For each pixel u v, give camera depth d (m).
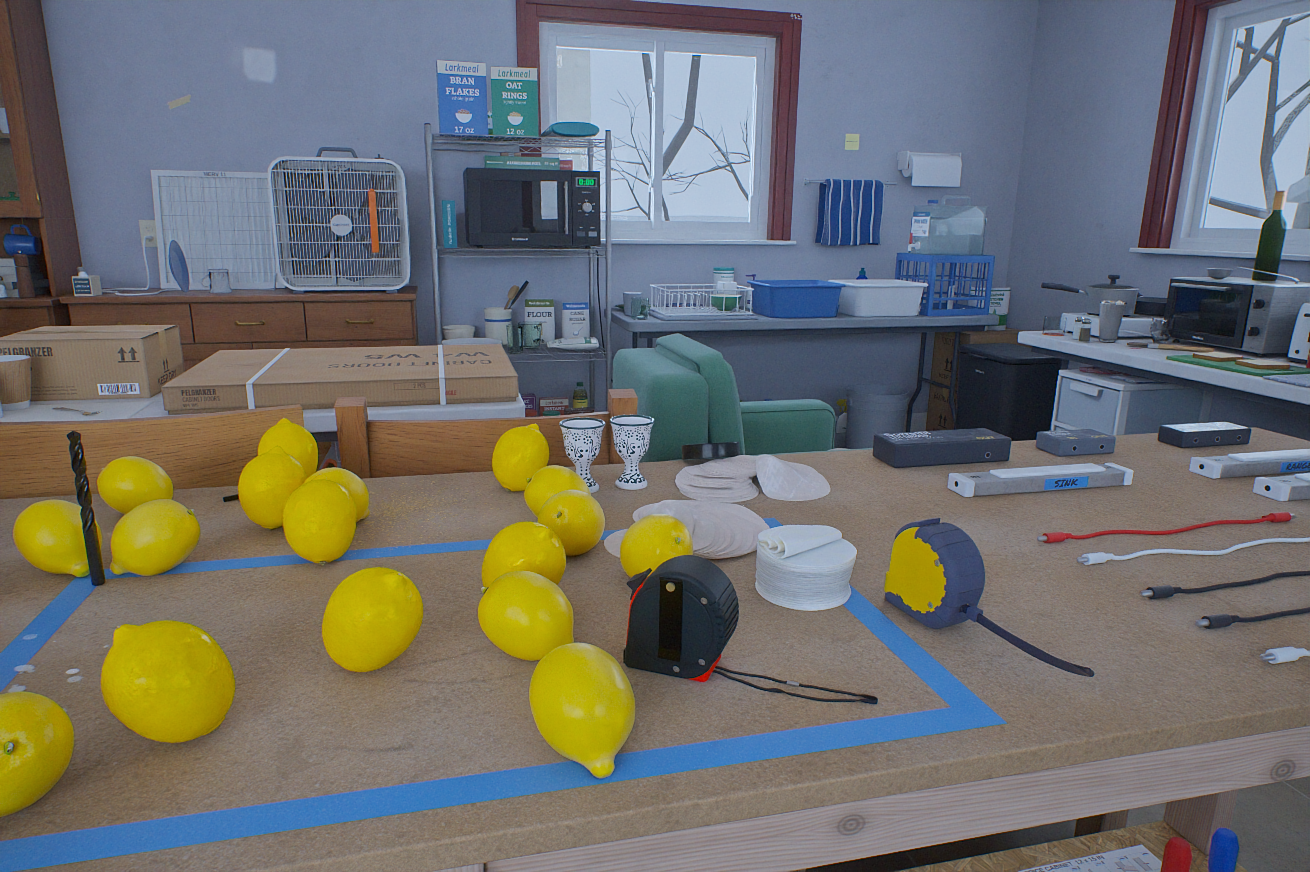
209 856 0.414
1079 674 0.553
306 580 0.728
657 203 4.210
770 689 0.565
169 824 0.434
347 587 0.559
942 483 1.022
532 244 3.541
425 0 3.683
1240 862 1.602
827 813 0.546
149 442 0.990
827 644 0.629
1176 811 1.435
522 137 3.455
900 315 3.968
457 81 3.394
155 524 0.712
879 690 0.568
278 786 0.465
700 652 0.567
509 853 0.437
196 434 1.006
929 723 0.531
